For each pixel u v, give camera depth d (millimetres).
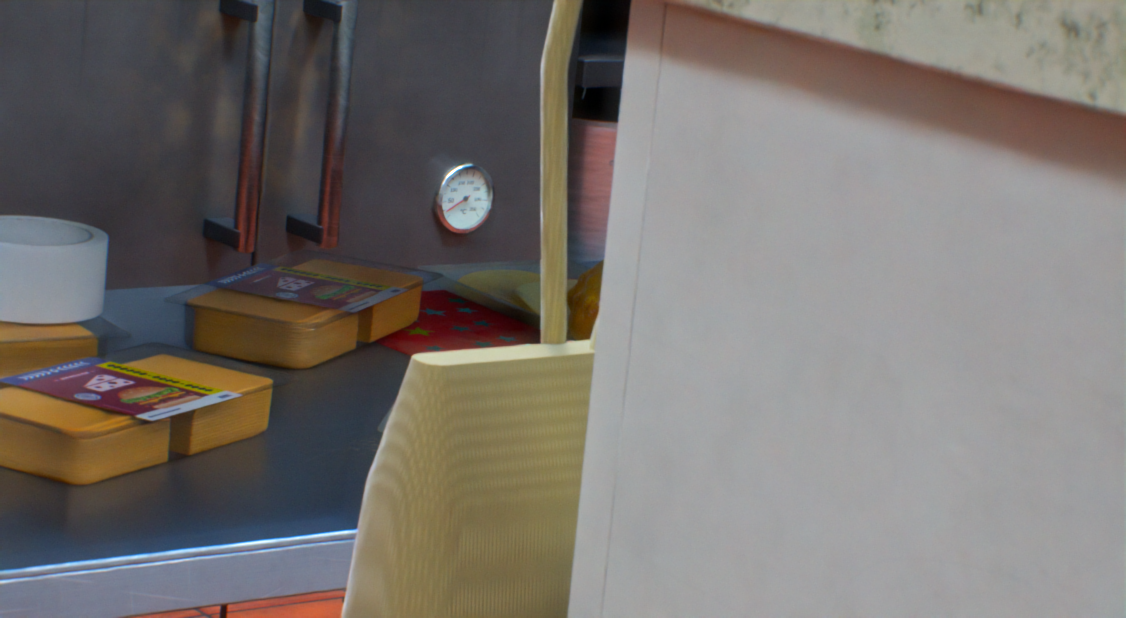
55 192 3044
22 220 2157
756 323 1007
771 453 1005
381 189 3265
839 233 974
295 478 1924
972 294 931
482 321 2365
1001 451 925
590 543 1080
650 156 1044
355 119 3226
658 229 1042
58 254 2080
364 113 3231
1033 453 915
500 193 3356
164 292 2361
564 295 1124
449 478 1079
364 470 1955
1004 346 922
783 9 958
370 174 3253
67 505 1827
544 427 1103
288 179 3196
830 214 977
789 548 1001
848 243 971
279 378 2151
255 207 3105
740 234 1010
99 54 3037
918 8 913
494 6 3295
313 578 1824
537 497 1099
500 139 3340
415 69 3255
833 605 986
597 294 2265
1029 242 912
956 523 941
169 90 3091
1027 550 919
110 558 1742
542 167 1113
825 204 978
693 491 1036
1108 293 889
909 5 916
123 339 2213
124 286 3113
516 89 3337
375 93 3233
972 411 934
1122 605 892
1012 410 921
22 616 1716
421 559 1080
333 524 1841
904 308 953
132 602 1756
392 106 3249
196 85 3108
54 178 3040
